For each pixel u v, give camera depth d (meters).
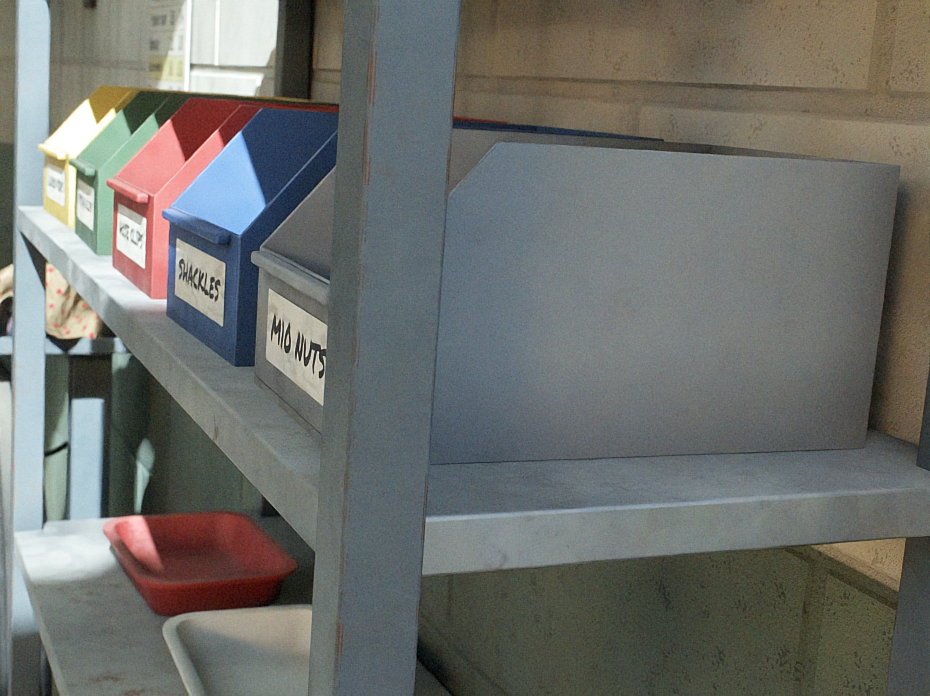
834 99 0.693
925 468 0.582
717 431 0.580
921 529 0.559
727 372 0.576
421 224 0.444
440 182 0.444
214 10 1.873
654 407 0.566
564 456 0.554
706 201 0.556
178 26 2.050
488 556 0.480
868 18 0.664
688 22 0.807
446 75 0.438
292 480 0.511
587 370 0.551
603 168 0.535
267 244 0.642
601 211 0.539
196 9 1.972
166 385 0.719
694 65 0.802
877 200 0.587
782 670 0.731
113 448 2.646
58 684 1.124
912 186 0.637
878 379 0.660
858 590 0.675
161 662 1.147
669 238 0.553
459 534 0.474
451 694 1.141
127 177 0.996
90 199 1.088
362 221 0.437
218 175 0.814
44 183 1.349
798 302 0.582
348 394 0.449
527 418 0.545
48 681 1.917
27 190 1.378
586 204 0.536
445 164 0.444
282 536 1.487
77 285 1.007
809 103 0.711
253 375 0.671
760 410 0.586
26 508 1.440
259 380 0.645
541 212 0.529
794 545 0.534
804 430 0.597
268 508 1.548
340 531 0.457
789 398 0.590
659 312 0.558
